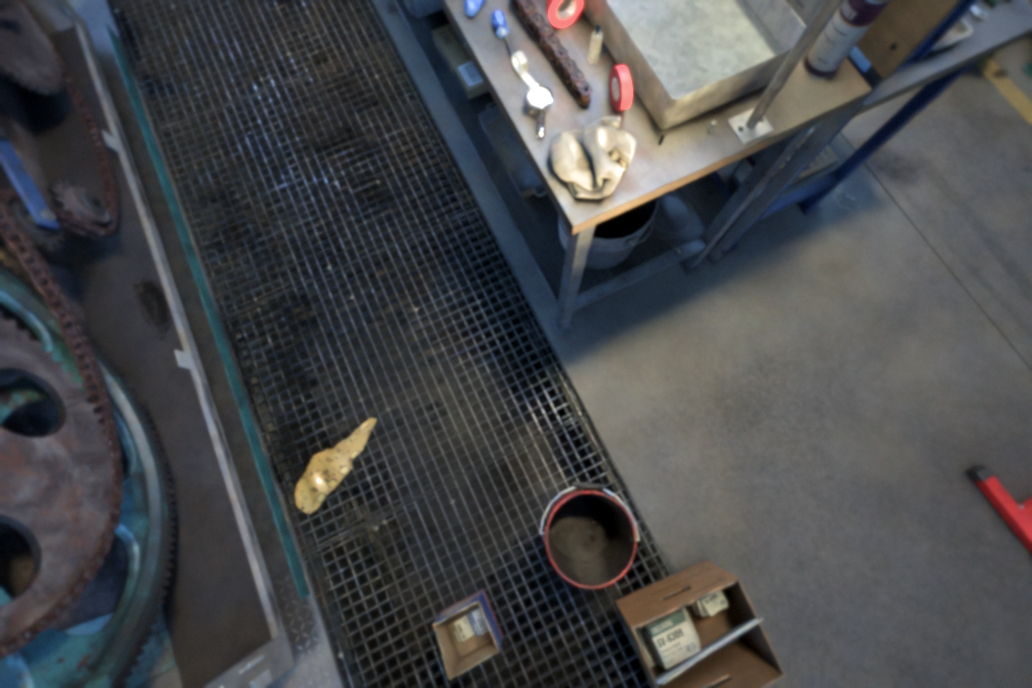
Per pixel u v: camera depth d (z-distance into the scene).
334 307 1.726
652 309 1.711
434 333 1.700
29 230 1.270
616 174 0.809
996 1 1.059
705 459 1.575
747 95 0.917
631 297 1.723
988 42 1.045
